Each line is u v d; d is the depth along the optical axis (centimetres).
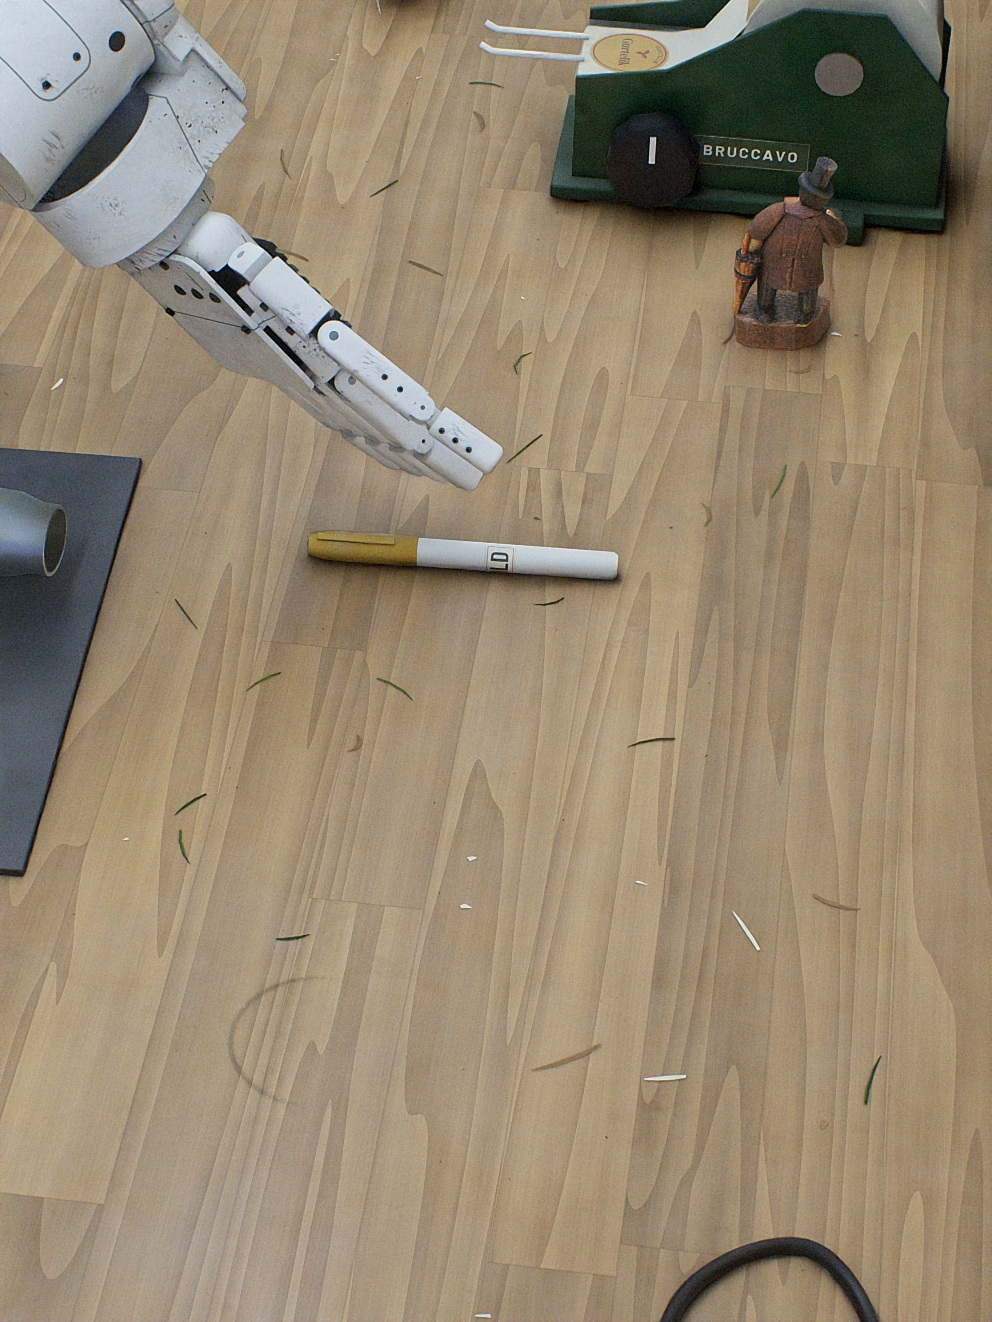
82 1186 115.5
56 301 157.3
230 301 129.0
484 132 169.9
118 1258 113.1
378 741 133.7
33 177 124.0
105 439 149.0
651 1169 116.7
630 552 143.5
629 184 161.5
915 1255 114.0
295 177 166.2
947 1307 112.3
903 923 126.4
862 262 161.4
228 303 129.0
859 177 162.5
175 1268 112.8
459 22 178.5
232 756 132.8
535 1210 115.1
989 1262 113.8
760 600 141.2
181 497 145.8
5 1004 122.1
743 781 132.4
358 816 130.3
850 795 131.9
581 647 138.5
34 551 135.8
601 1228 114.6
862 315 157.9
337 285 158.9
